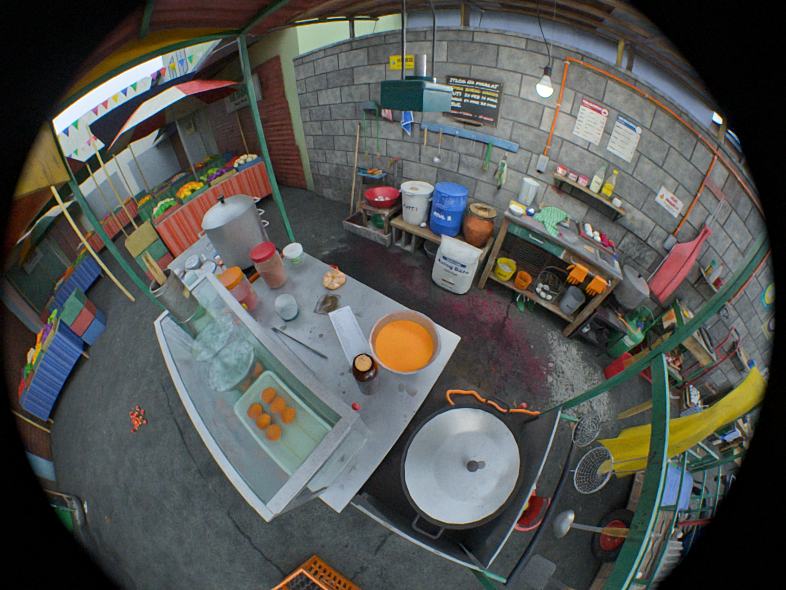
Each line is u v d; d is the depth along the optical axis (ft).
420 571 2.292
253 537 2.518
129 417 3.515
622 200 3.138
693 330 0.504
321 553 2.520
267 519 0.610
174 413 3.964
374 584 2.112
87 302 4.520
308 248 7.741
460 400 2.699
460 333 5.555
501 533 1.196
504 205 5.617
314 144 7.991
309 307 2.583
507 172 4.881
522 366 4.909
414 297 6.283
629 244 3.586
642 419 3.338
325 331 2.384
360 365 1.554
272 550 2.406
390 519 1.502
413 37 3.154
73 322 3.794
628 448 2.327
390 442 1.704
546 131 3.461
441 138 5.281
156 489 2.531
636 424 3.321
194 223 7.255
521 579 0.670
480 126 4.388
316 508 3.141
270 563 2.188
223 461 0.747
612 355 4.595
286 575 2.062
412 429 2.501
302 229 8.549
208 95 6.178
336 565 2.369
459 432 1.789
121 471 2.367
